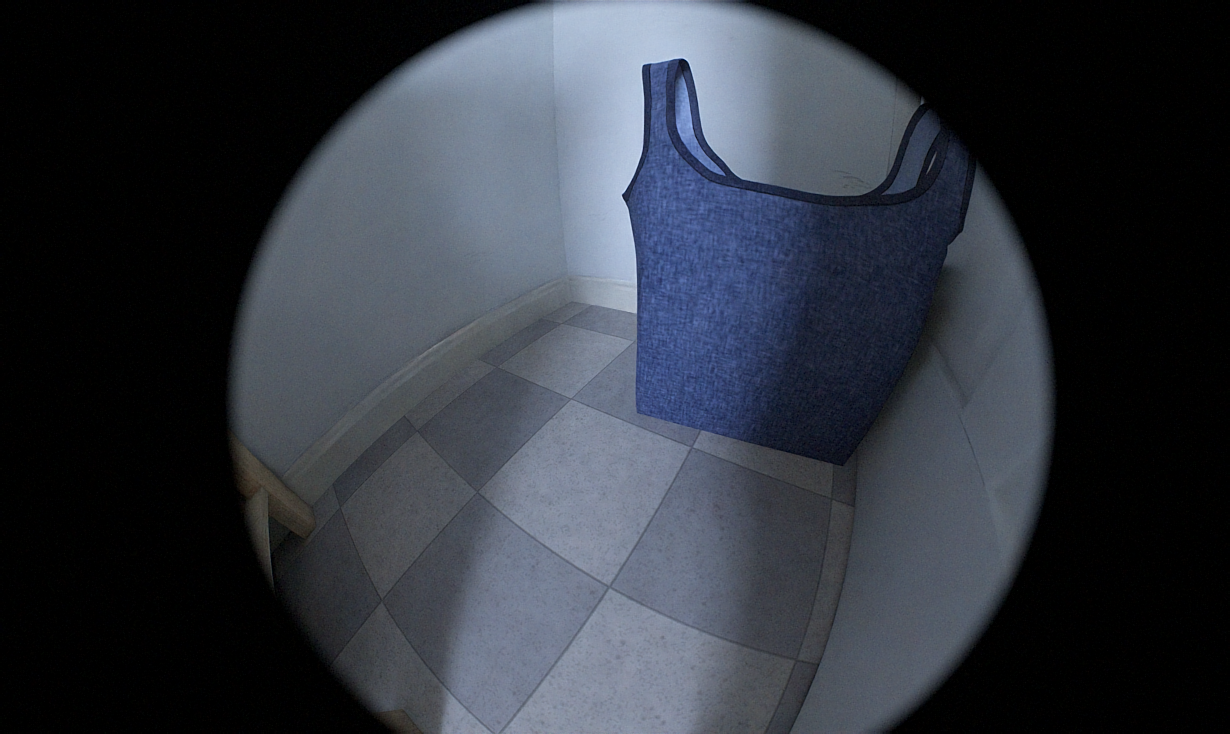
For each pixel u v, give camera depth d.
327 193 0.178
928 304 0.201
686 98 0.223
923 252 0.173
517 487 0.384
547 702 0.167
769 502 0.362
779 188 0.220
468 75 0.242
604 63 0.344
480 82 0.276
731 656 0.211
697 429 0.473
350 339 0.340
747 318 0.326
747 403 0.400
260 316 0.150
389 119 0.190
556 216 0.713
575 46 0.313
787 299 0.291
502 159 0.463
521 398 0.536
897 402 0.303
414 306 0.456
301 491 0.260
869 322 0.253
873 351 0.268
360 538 0.271
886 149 0.247
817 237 0.234
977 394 0.128
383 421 0.447
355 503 0.316
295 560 0.190
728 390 0.400
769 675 0.185
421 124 0.250
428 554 0.284
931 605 0.095
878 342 0.259
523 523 0.341
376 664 0.139
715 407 0.428
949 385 0.179
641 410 0.495
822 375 0.324
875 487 0.289
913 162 0.156
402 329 0.448
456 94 0.258
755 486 0.384
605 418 0.494
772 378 0.361
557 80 0.406
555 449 0.441
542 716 0.153
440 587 0.252
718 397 0.415
